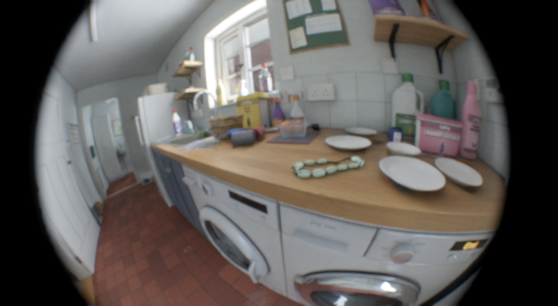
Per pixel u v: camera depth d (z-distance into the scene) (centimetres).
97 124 175.2
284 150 43.5
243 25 94.4
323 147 42.6
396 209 13.8
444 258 8.5
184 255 87.5
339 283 23.4
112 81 138.4
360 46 48.6
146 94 132.3
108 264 44.1
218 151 50.6
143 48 112.9
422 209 11.4
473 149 13.2
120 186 208.7
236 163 36.9
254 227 41.1
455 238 7.4
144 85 207.1
